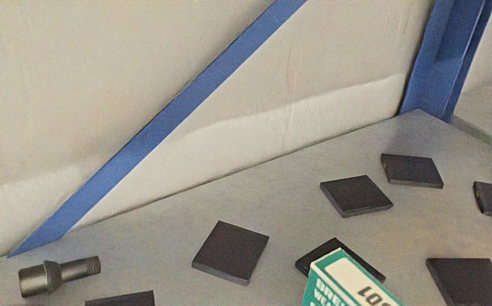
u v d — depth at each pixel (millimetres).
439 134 543
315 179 455
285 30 419
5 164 332
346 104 531
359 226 403
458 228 410
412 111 586
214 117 424
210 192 428
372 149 507
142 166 405
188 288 337
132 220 391
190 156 432
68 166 363
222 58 368
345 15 454
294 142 512
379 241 390
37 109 325
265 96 448
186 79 384
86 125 353
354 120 557
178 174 435
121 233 378
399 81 568
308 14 425
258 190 435
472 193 453
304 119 501
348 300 252
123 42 336
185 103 370
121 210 417
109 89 348
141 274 345
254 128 462
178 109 369
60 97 330
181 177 439
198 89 370
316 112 507
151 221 392
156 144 375
